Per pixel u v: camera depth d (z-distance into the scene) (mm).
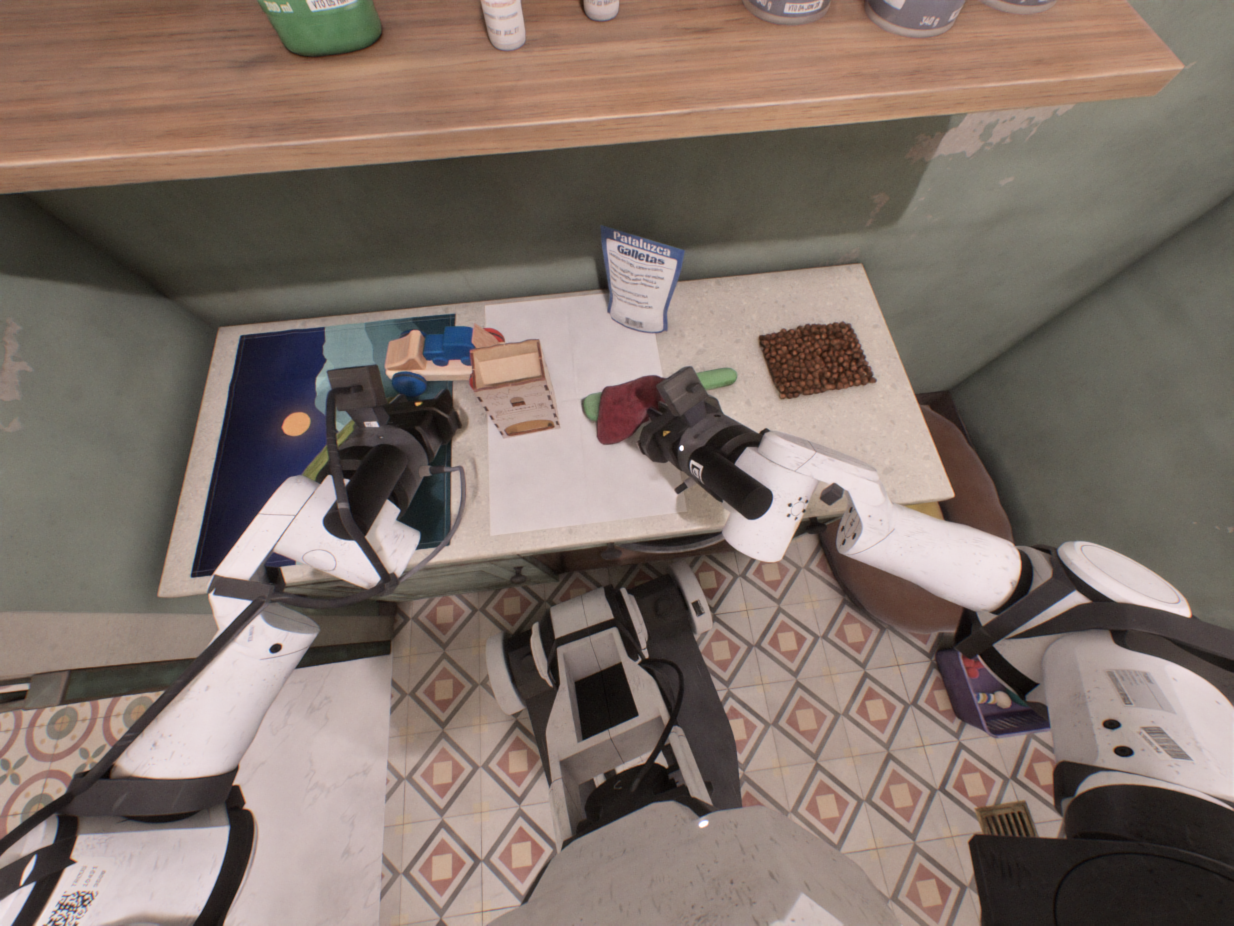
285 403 736
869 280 906
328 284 741
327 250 679
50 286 567
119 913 283
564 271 779
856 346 767
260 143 324
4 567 494
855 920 191
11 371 519
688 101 341
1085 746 271
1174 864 190
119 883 286
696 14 380
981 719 1130
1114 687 289
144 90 344
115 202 574
